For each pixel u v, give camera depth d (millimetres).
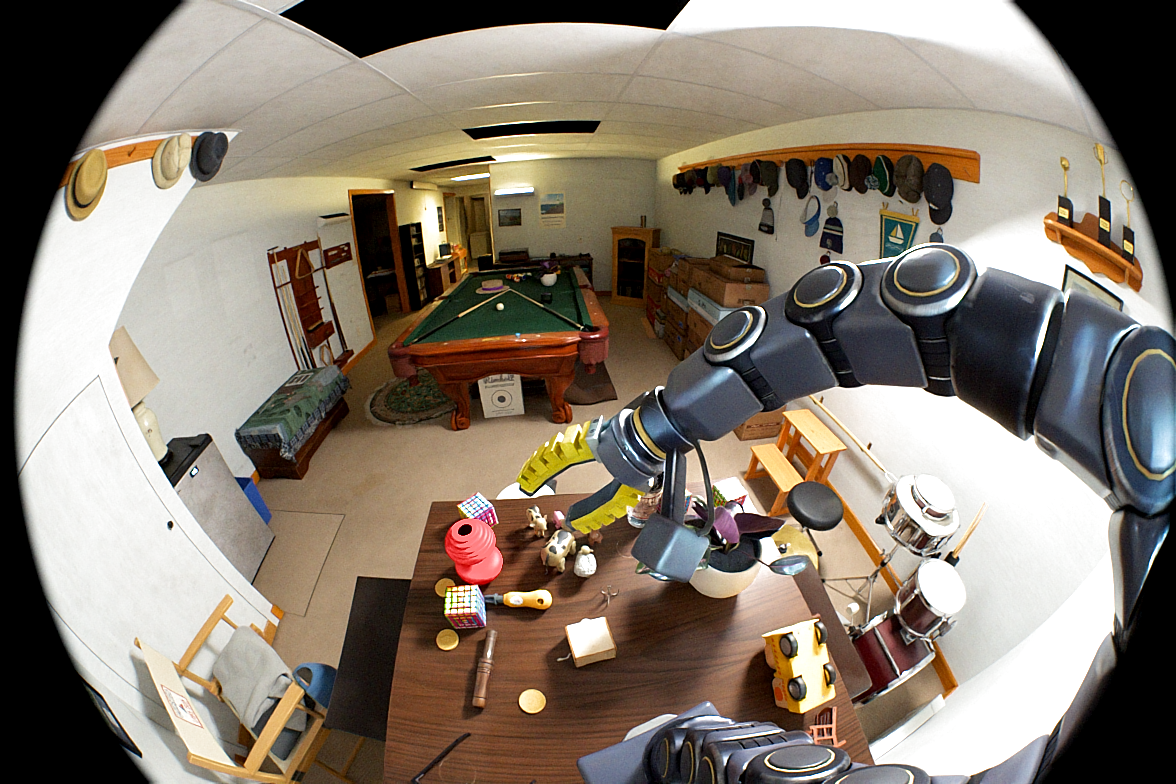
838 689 411
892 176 1051
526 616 599
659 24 759
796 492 1448
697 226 3654
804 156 1679
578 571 647
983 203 644
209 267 1332
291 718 499
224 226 1383
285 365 2405
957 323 76
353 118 1305
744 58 935
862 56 577
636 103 1838
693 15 661
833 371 153
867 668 779
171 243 897
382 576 1489
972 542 861
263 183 1680
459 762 342
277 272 2165
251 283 1844
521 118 2157
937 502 903
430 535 751
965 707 395
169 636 397
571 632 533
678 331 3596
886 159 1031
